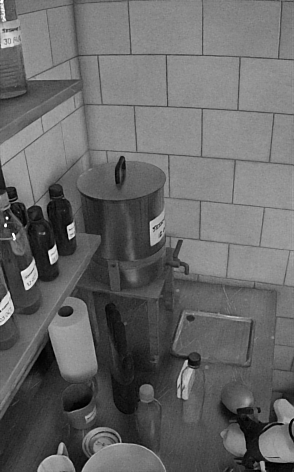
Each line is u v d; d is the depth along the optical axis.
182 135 1.222
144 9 1.048
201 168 1.264
